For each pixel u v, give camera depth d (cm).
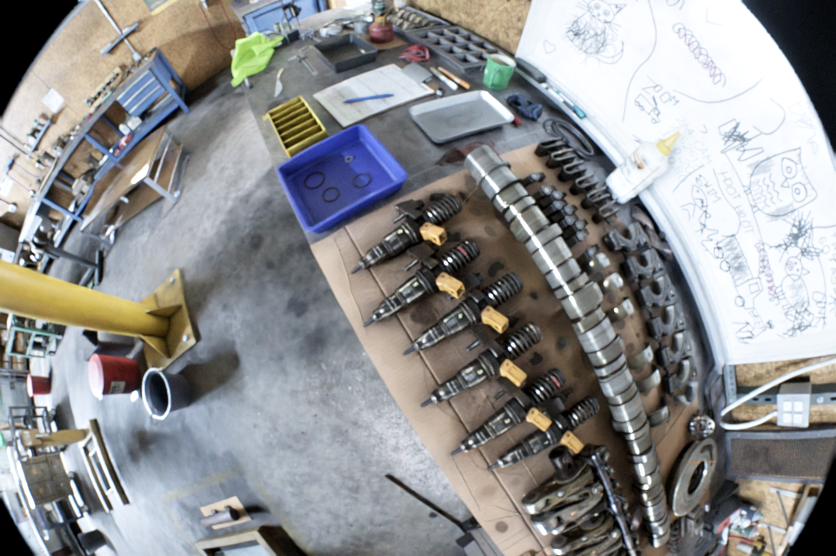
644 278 45.8
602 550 29.9
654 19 15.2
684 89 22.4
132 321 99.5
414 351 45.0
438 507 118.0
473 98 55.5
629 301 43.2
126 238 149.6
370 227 49.2
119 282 141.6
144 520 101.5
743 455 29.6
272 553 101.6
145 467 113.7
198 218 149.9
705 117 22.0
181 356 131.7
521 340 41.6
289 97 58.4
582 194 51.5
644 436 34.5
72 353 127.3
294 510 116.0
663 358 41.4
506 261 48.0
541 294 46.9
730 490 29.3
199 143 166.2
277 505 116.1
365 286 47.1
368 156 52.5
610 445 41.1
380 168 51.8
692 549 29.7
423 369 44.5
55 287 44.9
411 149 53.3
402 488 119.3
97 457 108.3
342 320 136.8
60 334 123.9
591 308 38.9
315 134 52.5
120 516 97.1
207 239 146.5
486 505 39.6
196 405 126.2
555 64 48.7
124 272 143.2
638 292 45.3
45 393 103.6
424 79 57.0
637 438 35.3
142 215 153.4
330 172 51.7
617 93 39.5
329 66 59.1
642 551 33.4
